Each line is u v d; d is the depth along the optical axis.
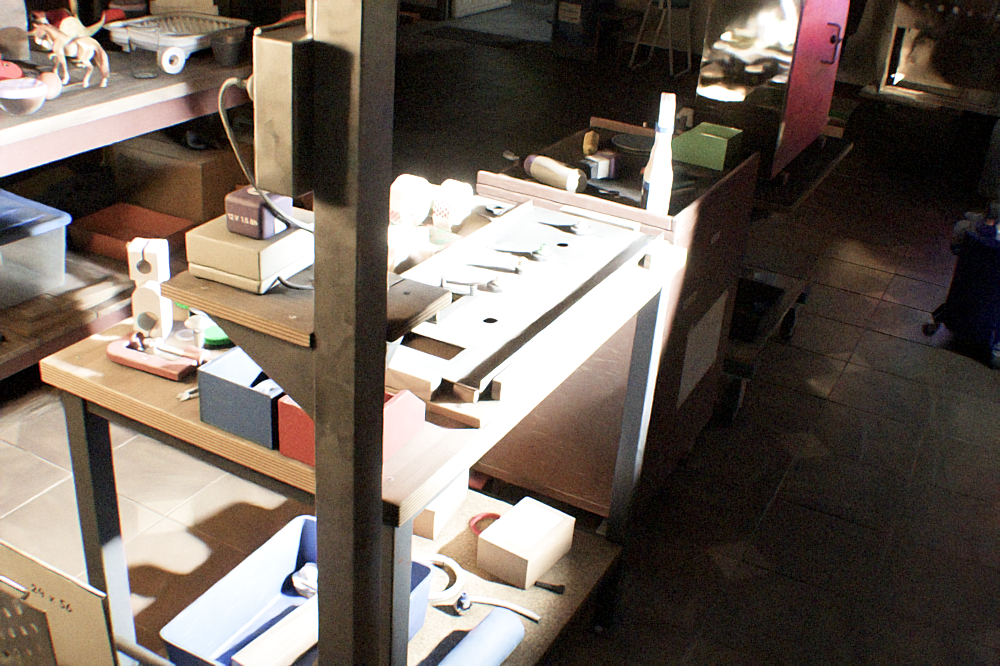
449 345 1.413
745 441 2.857
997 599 2.326
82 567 2.186
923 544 2.494
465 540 2.032
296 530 1.852
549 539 1.942
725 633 2.171
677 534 2.463
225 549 2.283
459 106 5.707
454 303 1.474
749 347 2.882
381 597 1.195
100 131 2.653
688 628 2.176
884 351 3.423
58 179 3.839
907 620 2.243
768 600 2.274
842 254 4.180
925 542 2.502
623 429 1.959
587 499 2.279
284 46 0.855
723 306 2.473
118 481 2.467
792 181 2.753
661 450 2.311
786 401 3.074
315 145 0.906
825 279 3.932
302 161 0.902
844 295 3.811
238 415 1.186
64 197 3.847
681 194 2.154
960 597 2.324
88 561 1.456
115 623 1.494
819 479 2.716
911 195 4.960
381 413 1.041
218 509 2.406
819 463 2.785
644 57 7.183
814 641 2.166
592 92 6.234
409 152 4.907
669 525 2.493
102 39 3.153
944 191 5.067
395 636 1.222
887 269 4.077
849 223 4.521
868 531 2.527
